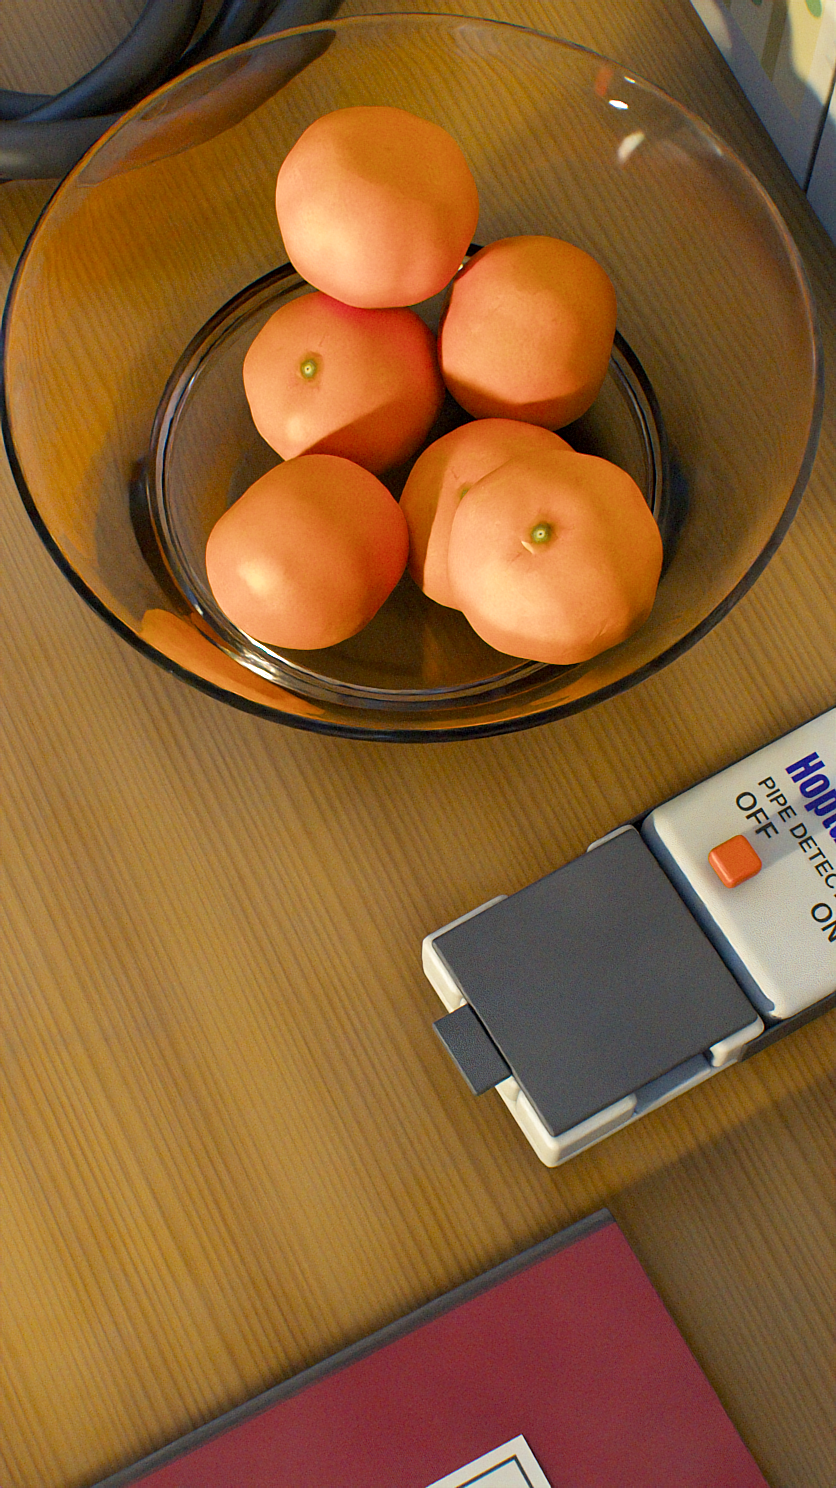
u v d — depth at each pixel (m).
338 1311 0.788
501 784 0.843
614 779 0.844
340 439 0.831
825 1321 0.787
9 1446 0.775
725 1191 0.800
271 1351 0.784
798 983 0.789
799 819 0.805
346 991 0.820
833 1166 0.802
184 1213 0.798
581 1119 0.775
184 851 0.836
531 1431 0.755
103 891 0.831
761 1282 0.791
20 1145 0.804
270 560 0.798
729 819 0.805
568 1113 0.775
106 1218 0.797
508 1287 0.768
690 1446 0.753
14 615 0.863
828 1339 0.785
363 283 0.813
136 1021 0.817
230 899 0.830
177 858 0.835
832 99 0.861
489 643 0.780
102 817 0.839
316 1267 0.792
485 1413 0.756
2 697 0.853
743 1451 0.753
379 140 0.808
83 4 0.941
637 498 0.767
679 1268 0.792
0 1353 0.784
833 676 0.855
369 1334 0.786
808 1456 0.774
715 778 0.812
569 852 0.835
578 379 0.824
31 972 0.823
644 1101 0.797
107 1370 0.782
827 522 0.874
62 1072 0.812
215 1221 0.797
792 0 0.858
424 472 0.820
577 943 0.792
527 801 0.841
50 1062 0.813
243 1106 0.808
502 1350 0.762
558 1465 0.751
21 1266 0.792
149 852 0.836
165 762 0.846
